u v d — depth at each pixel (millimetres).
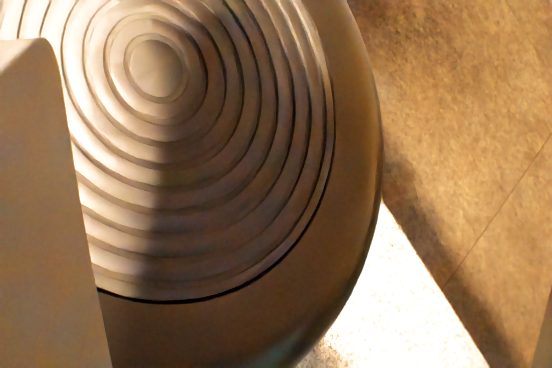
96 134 140
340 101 176
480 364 1062
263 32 167
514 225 1927
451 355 1032
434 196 1775
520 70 2104
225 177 153
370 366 946
